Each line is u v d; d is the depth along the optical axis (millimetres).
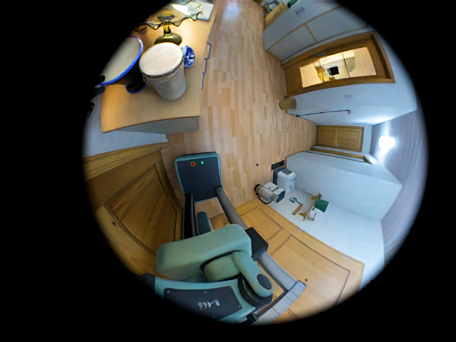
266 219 1158
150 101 141
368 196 661
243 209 1388
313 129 3171
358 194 814
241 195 1475
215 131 1049
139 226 146
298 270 378
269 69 1354
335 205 1137
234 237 199
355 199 848
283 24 581
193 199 720
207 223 887
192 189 747
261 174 1684
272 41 928
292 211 1278
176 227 501
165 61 71
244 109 1234
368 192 671
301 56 1072
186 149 866
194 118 319
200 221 870
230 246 169
